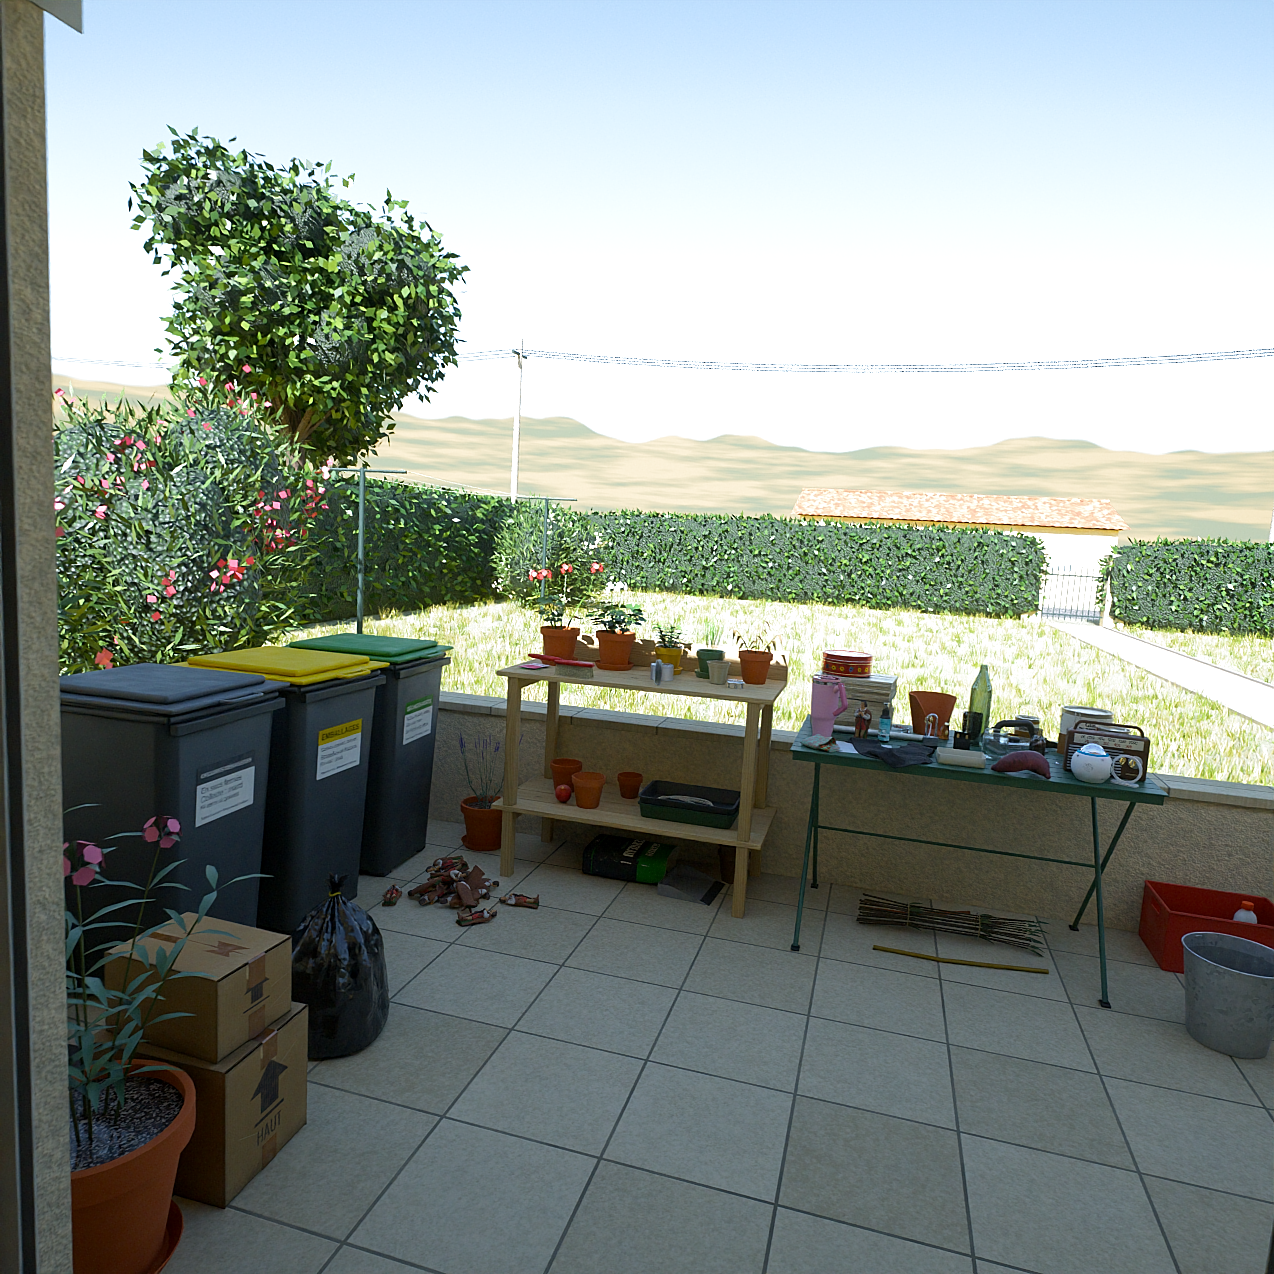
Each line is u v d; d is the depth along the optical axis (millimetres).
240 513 6393
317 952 2294
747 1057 2407
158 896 2378
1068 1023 2680
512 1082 2239
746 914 3332
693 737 3780
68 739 2371
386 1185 1867
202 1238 1703
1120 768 2815
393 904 3225
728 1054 2416
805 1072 2353
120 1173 1480
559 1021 2530
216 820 2514
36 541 1073
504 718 4044
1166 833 3308
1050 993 2859
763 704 3409
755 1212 1851
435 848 3828
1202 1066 2490
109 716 2311
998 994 2833
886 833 3604
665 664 3526
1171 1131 2195
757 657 3450
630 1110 2156
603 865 3581
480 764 3960
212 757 2463
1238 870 3252
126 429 6177
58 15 1037
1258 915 3225
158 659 5893
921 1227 1836
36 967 1125
